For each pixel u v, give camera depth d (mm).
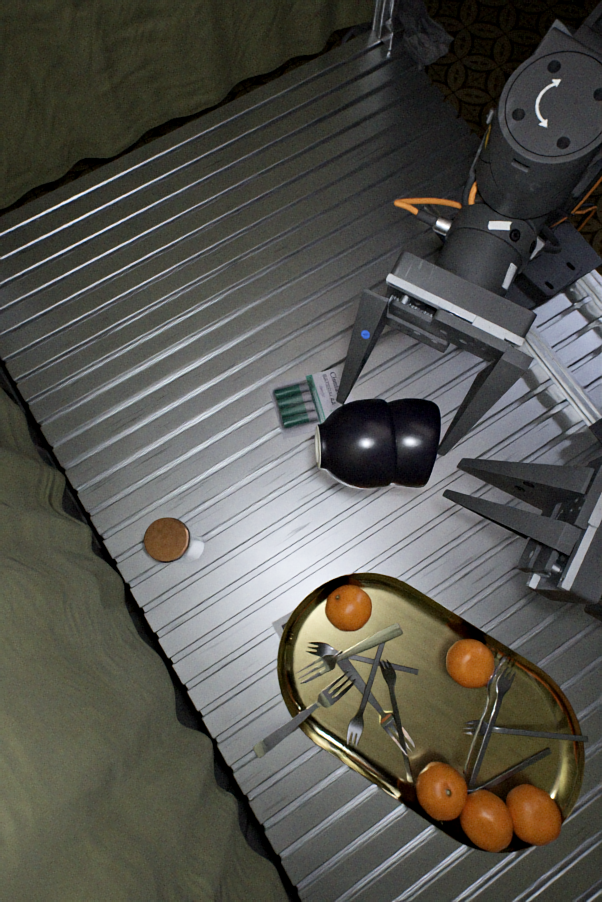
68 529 632
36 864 299
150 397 747
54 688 412
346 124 858
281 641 656
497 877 621
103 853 365
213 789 616
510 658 667
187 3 711
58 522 612
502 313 336
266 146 847
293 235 810
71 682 439
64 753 363
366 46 893
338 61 886
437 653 673
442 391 769
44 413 739
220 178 831
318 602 684
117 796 429
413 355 768
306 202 824
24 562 481
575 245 784
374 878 620
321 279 794
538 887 624
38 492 645
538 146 271
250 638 676
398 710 657
